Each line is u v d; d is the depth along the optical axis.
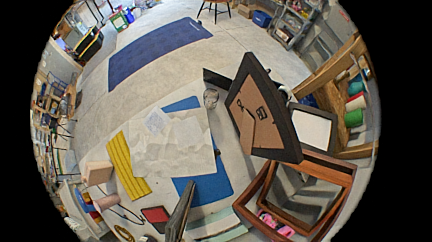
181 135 0.334
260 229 0.138
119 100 1.178
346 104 0.210
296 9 0.651
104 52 1.503
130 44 1.446
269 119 0.152
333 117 0.198
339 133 0.190
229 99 0.295
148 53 1.332
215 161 0.314
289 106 0.343
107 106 1.163
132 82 1.236
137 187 0.290
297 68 1.299
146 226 0.245
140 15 1.822
